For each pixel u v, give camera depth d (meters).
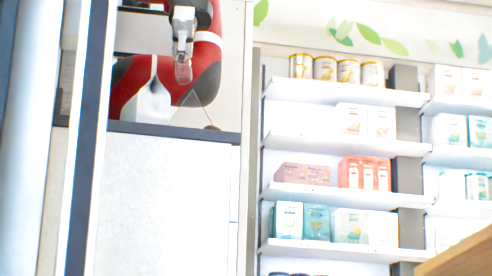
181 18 2.264
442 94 5.045
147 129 2.034
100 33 1.107
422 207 4.901
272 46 5.211
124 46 2.686
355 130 4.858
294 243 4.561
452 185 4.876
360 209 4.970
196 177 2.024
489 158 5.007
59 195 1.950
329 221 4.912
